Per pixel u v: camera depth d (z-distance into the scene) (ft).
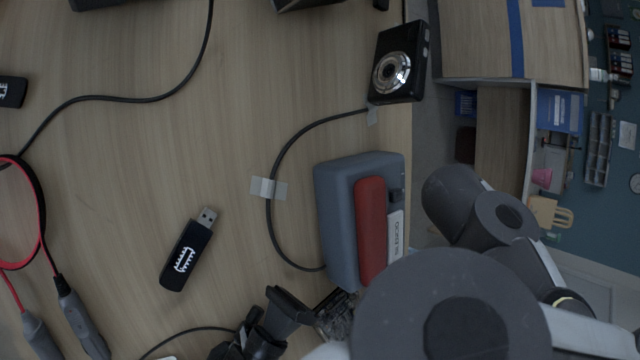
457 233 0.285
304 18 0.640
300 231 0.846
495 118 5.725
